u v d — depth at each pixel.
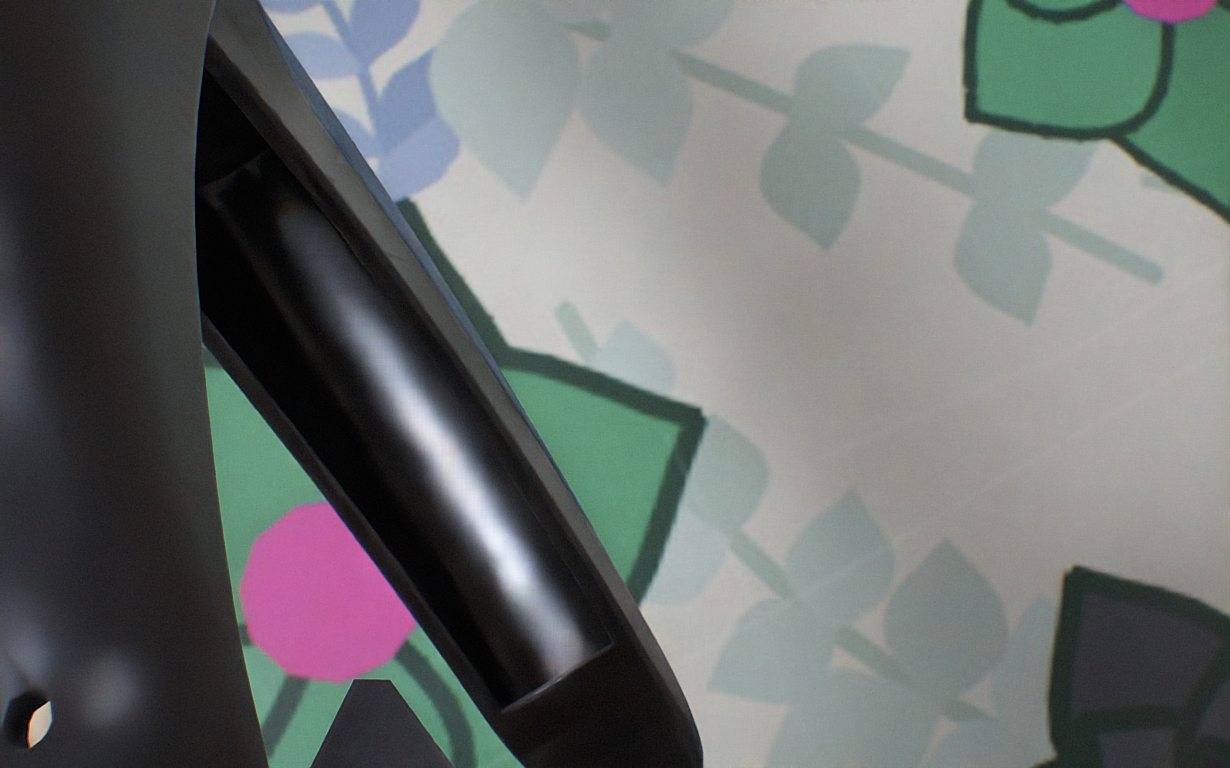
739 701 0.279
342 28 0.301
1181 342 0.289
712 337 0.290
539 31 0.301
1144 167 0.295
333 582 0.284
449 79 0.299
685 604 0.282
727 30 0.300
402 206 0.295
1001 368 0.289
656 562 0.283
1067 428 0.287
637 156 0.296
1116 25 0.300
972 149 0.296
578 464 0.287
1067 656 0.280
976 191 0.294
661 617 0.282
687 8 0.301
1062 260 0.292
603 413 0.288
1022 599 0.281
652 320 0.291
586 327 0.291
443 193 0.296
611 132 0.297
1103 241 0.292
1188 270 0.291
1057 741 0.277
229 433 0.288
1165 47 0.299
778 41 0.300
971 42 0.299
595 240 0.294
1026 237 0.293
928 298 0.291
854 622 0.281
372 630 0.282
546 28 0.301
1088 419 0.287
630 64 0.299
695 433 0.287
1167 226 0.293
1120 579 0.282
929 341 0.290
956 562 0.283
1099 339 0.289
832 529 0.284
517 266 0.293
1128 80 0.298
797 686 0.279
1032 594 0.282
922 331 0.290
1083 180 0.295
